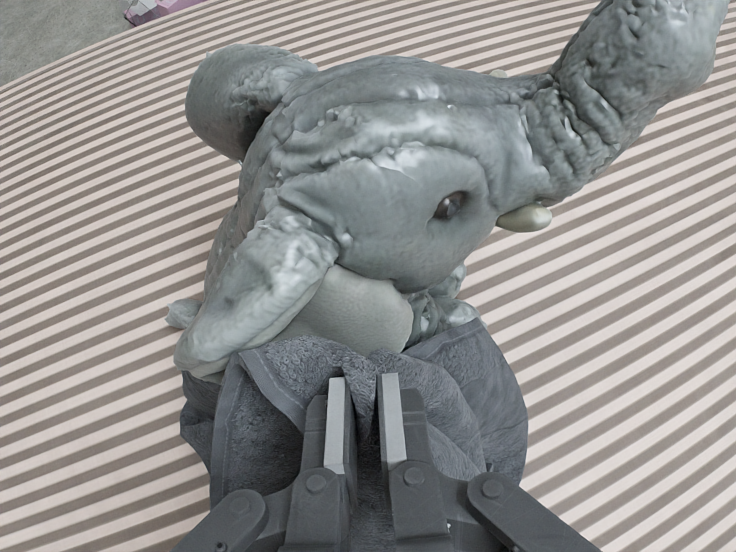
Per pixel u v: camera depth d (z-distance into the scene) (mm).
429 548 96
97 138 442
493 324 351
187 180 415
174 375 342
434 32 486
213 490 204
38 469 314
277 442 197
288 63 189
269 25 500
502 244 378
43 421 329
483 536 112
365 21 496
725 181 399
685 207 388
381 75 160
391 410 140
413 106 155
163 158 427
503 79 179
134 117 451
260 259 162
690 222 382
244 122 208
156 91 465
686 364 332
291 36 490
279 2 518
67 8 1715
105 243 391
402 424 135
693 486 295
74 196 414
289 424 192
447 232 180
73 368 346
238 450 195
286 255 162
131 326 359
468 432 226
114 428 327
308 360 157
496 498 110
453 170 161
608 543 284
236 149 240
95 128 448
